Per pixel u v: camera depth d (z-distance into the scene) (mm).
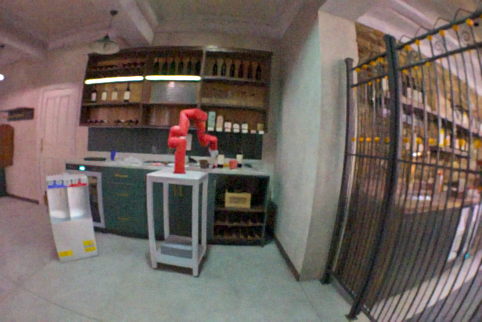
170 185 2342
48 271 1266
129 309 1206
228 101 2878
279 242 2538
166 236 2181
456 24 486
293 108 2344
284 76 2710
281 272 1980
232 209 2460
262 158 3017
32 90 2469
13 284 862
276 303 1495
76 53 2528
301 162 2056
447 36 1300
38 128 2560
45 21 1787
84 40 2501
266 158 3023
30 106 2500
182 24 2656
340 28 1602
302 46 2024
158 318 1191
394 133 1075
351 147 1627
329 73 1636
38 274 1159
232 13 2526
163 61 2721
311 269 1812
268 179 2457
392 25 1569
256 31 2792
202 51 2552
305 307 1427
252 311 1394
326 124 1678
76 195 1835
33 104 2507
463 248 1383
